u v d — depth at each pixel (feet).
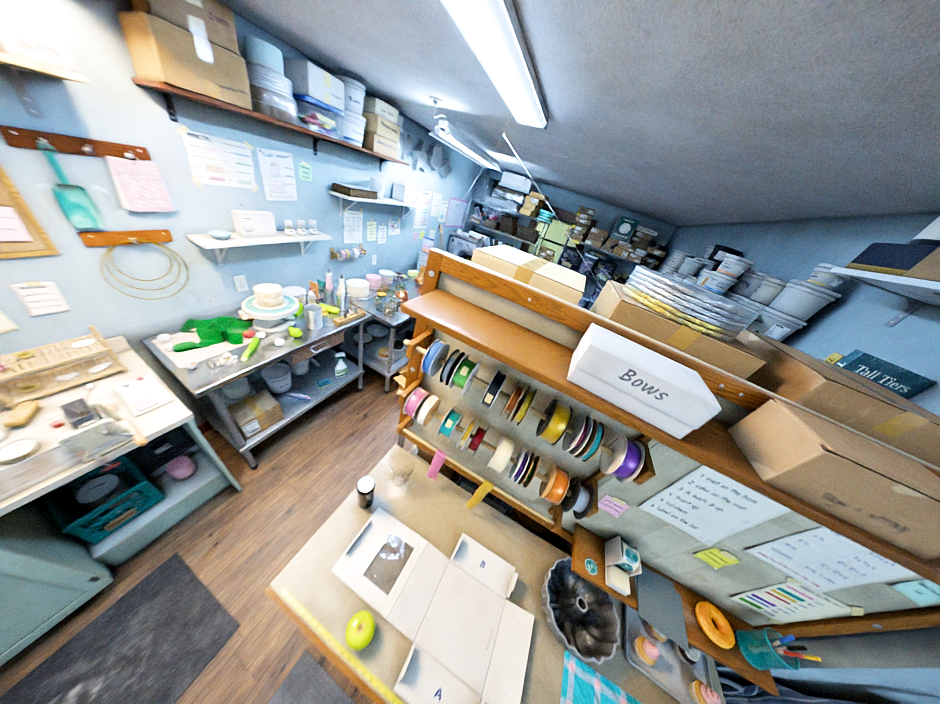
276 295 4.622
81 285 3.046
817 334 3.089
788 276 3.926
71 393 2.948
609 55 2.071
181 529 4.105
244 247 4.688
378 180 6.211
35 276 2.679
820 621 1.793
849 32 1.191
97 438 2.443
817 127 1.957
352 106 4.605
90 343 3.092
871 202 2.711
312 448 6.065
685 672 2.250
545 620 2.395
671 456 1.819
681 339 1.803
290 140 4.484
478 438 2.244
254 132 3.954
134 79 2.626
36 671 2.562
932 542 0.909
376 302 6.992
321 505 5.101
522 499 2.933
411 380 2.805
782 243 4.350
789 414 1.155
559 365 1.565
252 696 2.946
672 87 2.190
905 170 1.992
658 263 10.456
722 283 4.176
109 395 3.082
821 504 1.053
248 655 3.219
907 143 1.715
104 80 2.492
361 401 7.714
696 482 1.804
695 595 2.291
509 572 2.627
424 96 4.620
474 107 4.467
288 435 6.157
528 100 3.124
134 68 2.626
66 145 2.462
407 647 2.017
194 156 3.461
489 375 2.308
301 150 4.741
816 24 1.222
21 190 2.355
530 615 2.344
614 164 5.160
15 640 2.427
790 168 2.740
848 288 2.946
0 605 2.218
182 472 4.203
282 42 3.663
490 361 2.231
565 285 2.032
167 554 3.794
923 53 1.134
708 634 1.992
